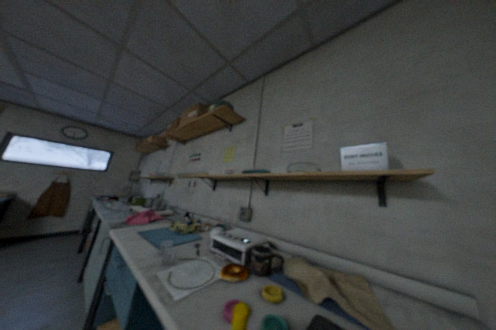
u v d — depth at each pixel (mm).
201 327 326
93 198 2408
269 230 885
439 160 534
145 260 593
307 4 790
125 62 1262
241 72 1283
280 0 783
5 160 2079
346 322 366
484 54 531
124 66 1306
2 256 1700
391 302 449
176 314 355
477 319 403
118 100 1860
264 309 388
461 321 395
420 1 699
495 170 457
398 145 615
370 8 790
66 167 2506
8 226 2049
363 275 566
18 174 2131
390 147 630
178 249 716
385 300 456
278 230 849
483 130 490
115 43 1092
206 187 1417
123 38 1049
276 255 564
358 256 604
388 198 593
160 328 631
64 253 1865
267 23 895
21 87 1738
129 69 1336
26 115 2208
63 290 1254
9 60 1331
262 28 924
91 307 874
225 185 1248
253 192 1037
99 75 1442
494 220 436
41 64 1351
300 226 779
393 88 677
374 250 580
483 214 450
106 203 1702
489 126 485
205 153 1594
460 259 455
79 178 2589
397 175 469
